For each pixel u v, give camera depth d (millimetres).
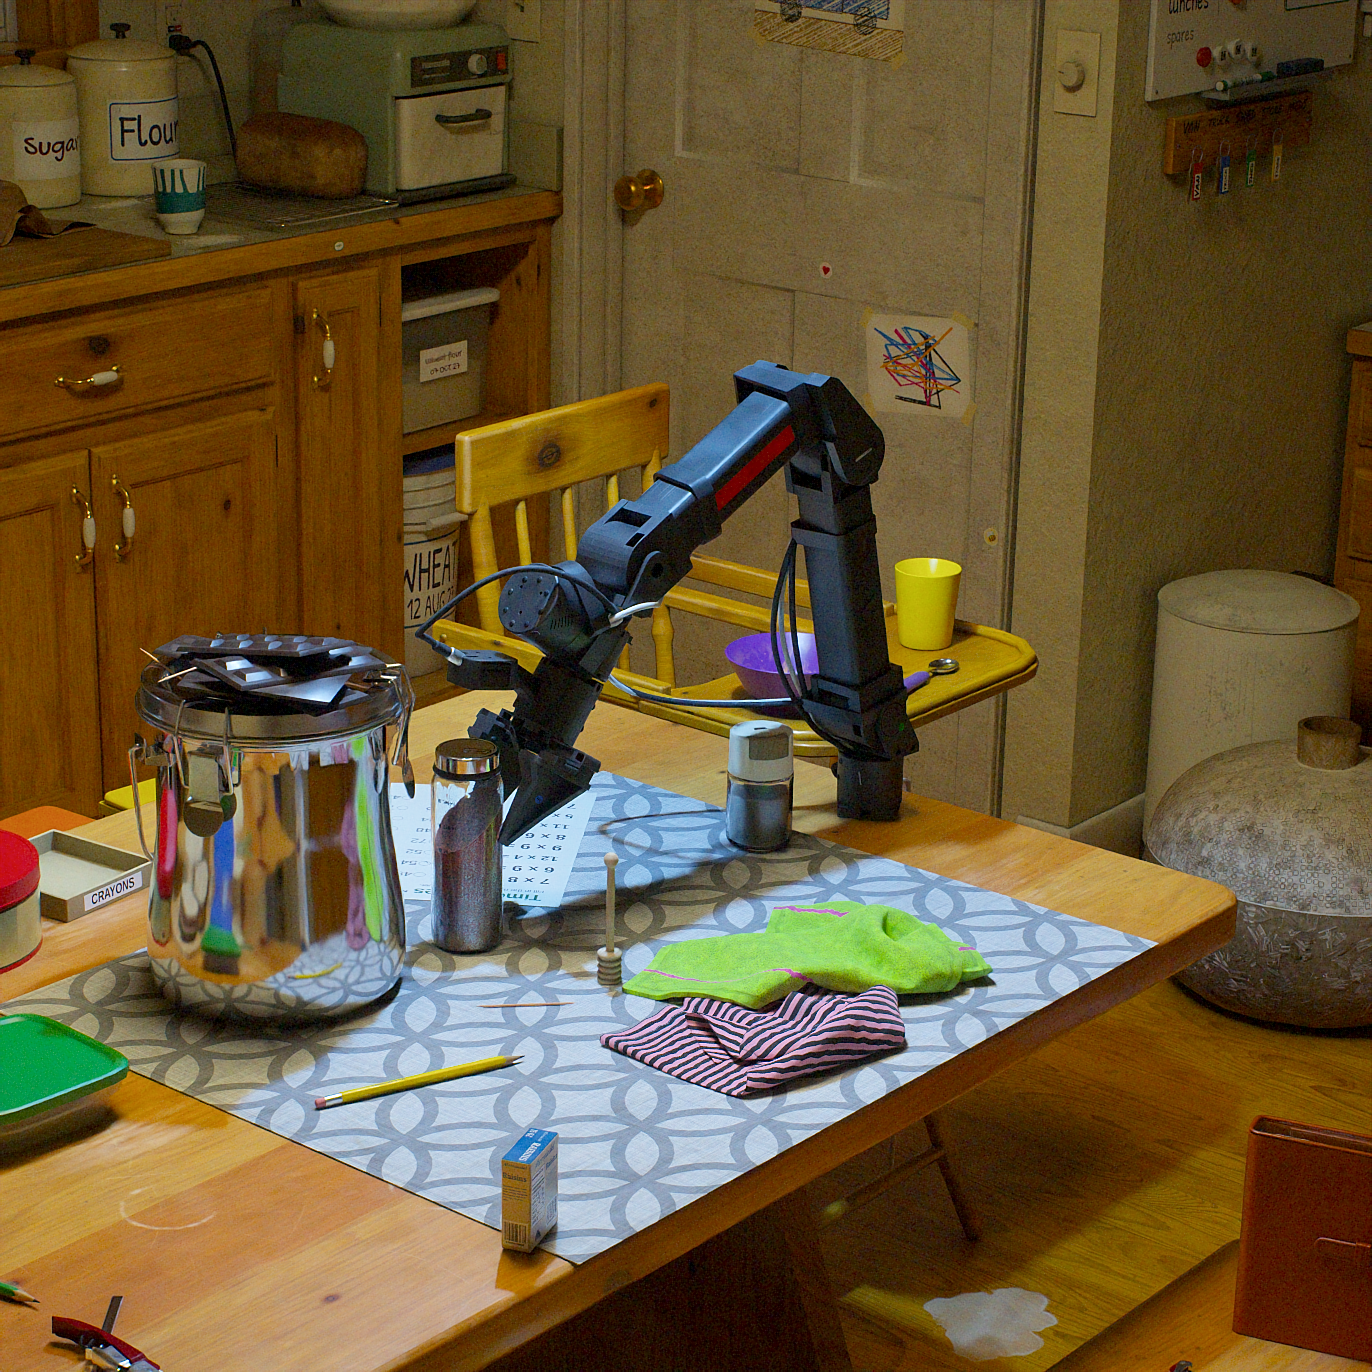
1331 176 4983
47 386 4409
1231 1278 2781
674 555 2678
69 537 4500
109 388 4496
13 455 4415
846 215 4897
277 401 4782
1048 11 4482
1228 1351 2665
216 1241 2190
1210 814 4309
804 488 2831
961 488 4892
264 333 4703
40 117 4839
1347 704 4734
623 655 3668
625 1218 2230
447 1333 2083
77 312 4447
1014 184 4688
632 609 2638
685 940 2693
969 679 3364
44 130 4847
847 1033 2459
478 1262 2170
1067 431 4629
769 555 5162
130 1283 2134
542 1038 2505
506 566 5395
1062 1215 3834
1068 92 4487
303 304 4759
